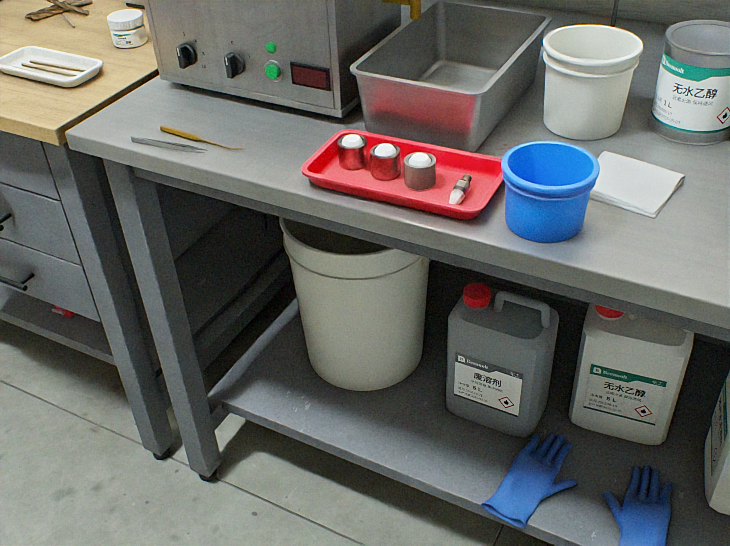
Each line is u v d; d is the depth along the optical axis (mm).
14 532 1644
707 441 1469
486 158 1029
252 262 2017
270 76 1164
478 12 1253
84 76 1321
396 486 1690
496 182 983
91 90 1306
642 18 1435
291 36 1116
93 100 1276
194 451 1652
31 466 1777
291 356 1742
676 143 1086
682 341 1368
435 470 1485
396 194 972
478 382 1493
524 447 1517
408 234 978
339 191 1029
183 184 1193
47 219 1413
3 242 1537
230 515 1652
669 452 1493
